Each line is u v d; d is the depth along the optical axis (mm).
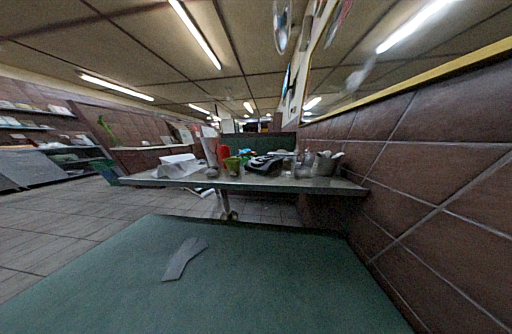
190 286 265
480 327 144
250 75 1967
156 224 463
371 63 304
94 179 1927
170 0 844
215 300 242
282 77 2064
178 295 250
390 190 256
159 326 209
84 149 2238
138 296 250
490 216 140
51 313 227
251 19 1052
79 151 2228
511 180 129
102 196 1329
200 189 1328
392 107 258
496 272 136
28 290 263
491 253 139
